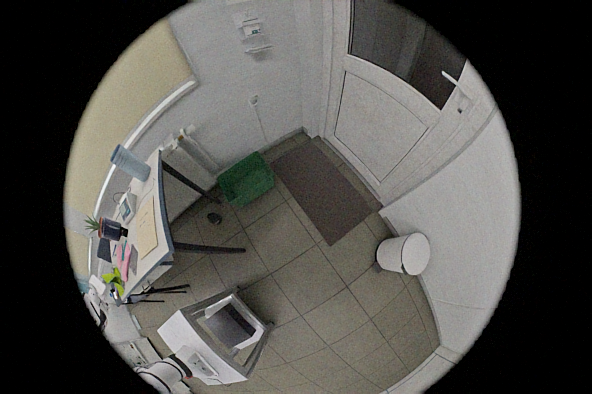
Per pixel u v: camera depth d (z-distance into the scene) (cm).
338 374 57.9
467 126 15.7
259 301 89.6
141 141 43.8
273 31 34.6
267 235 104.3
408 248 57.6
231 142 95.9
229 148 99.5
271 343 77.0
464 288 27.8
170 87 34.1
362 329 74.4
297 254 98.5
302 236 102.0
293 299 88.7
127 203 33.4
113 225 30.2
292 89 82.6
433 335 49.0
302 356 70.8
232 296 79.4
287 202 110.6
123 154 24.7
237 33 28.3
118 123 21.8
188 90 41.6
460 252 34.2
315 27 30.9
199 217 113.7
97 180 23.5
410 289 78.5
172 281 96.4
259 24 27.0
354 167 114.1
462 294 28.4
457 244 36.3
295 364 67.7
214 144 87.3
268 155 125.5
